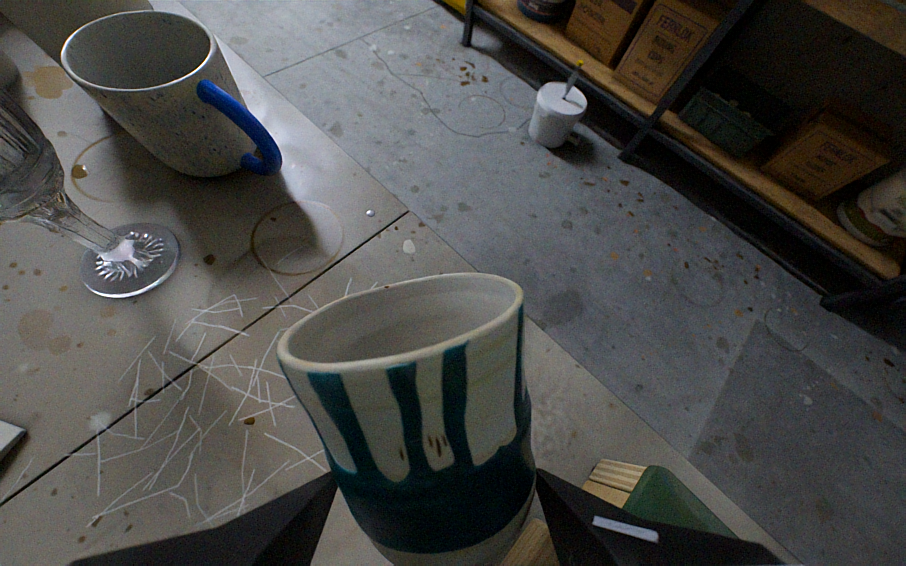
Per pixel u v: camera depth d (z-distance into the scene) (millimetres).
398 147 1439
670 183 1589
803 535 1013
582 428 227
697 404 1141
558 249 1332
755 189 1335
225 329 221
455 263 267
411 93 1596
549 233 1360
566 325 1196
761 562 66
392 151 1425
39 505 172
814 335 1334
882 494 1101
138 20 216
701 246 1448
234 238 249
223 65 216
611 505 90
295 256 250
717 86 1463
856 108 1248
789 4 1326
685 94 1536
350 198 279
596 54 1543
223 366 212
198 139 223
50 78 286
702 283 1363
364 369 66
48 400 191
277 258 247
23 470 177
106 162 261
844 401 1227
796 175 1321
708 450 1080
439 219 1311
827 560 993
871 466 1136
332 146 300
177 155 229
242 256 244
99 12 219
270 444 198
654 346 1211
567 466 216
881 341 1369
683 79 1236
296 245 254
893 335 1391
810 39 1346
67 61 189
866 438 1177
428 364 67
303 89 1505
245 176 273
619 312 1250
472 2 1622
